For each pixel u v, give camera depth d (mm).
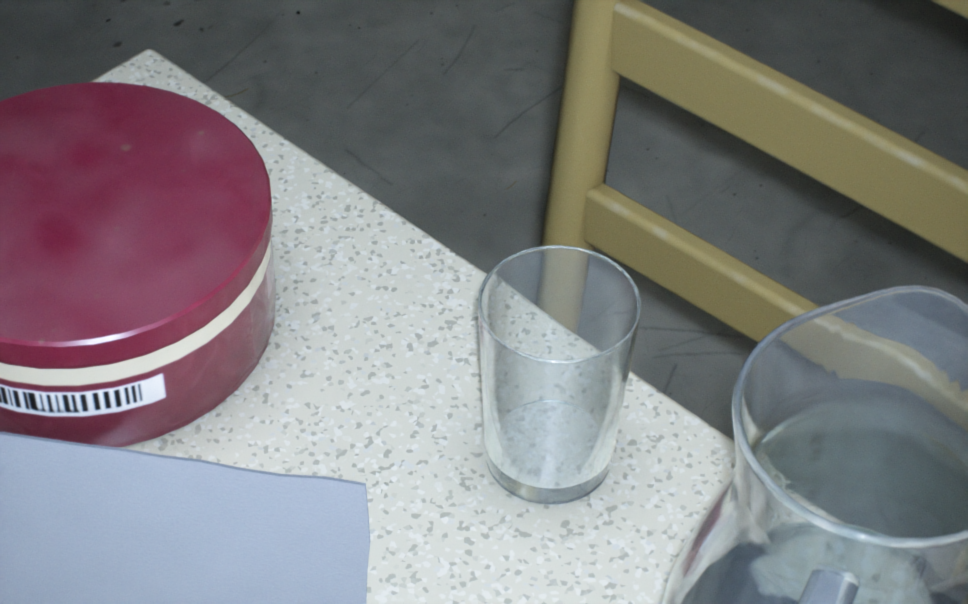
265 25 2355
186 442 920
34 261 897
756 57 2309
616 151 2191
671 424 926
